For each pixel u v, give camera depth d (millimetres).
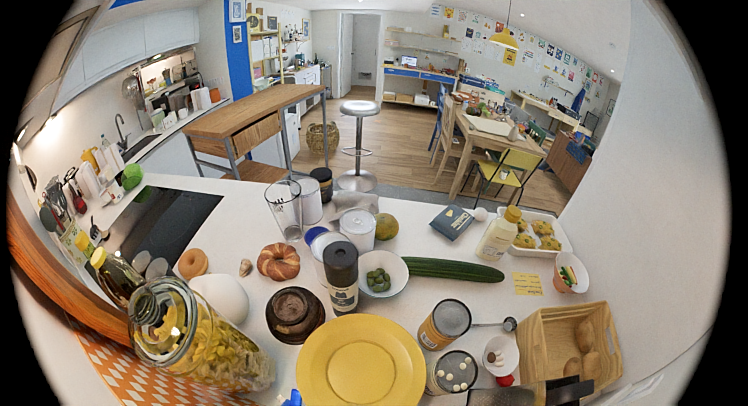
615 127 340
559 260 502
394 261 495
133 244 479
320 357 298
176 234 540
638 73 181
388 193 2199
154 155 1086
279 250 514
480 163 1897
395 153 2818
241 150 1076
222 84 1679
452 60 3748
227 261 505
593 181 462
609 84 2709
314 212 596
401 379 280
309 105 3738
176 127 1282
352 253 310
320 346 309
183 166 1421
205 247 528
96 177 636
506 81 3764
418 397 250
